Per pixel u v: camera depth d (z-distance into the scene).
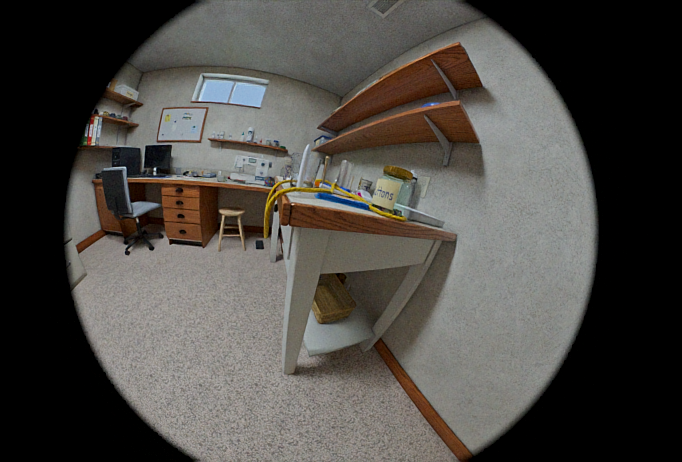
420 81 0.427
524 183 0.218
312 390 0.471
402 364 0.577
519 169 0.227
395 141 0.735
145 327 0.329
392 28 0.374
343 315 0.733
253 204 1.822
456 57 0.191
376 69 0.902
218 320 0.668
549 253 0.139
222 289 0.907
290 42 0.647
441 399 0.300
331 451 0.181
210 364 0.410
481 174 0.371
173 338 0.406
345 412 0.376
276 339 0.709
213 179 1.222
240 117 1.281
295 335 0.371
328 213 0.205
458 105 0.239
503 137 0.254
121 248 0.586
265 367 0.525
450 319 0.436
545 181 0.143
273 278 1.231
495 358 0.207
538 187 0.171
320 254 0.278
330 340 0.611
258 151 1.567
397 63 0.666
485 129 0.313
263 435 0.200
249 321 0.760
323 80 1.275
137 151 0.677
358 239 0.314
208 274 0.977
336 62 0.915
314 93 1.465
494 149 0.302
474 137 0.332
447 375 0.344
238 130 1.347
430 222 0.426
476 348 0.292
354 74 1.066
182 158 1.156
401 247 0.396
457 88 0.345
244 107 1.241
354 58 0.815
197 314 0.627
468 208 0.433
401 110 0.728
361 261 0.348
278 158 1.707
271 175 1.765
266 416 0.289
